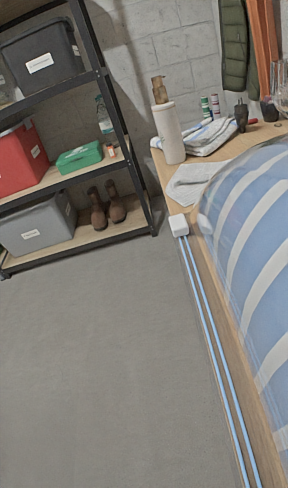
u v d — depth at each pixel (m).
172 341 1.057
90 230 1.711
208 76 1.441
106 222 1.674
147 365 1.004
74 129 1.588
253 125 0.677
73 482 0.716
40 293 1.523
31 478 0.744
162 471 0.695
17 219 1.498
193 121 1.638
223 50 1.065
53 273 1.637
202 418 0.794
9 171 1.298
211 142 0.604
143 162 1.801
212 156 0.582
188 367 0.951
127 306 1.268
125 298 1.311
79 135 1.615
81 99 1.462
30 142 1.343
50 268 1.688
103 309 1.294
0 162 1.250
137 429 0.819
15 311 1.461
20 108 1.028
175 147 0.568
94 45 1.253
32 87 1.057
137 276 1.407
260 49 0.814
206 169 0.533
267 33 0.735
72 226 1.727
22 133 1.256
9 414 0.963
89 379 1.017
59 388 1.015
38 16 1.111
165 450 0.744
